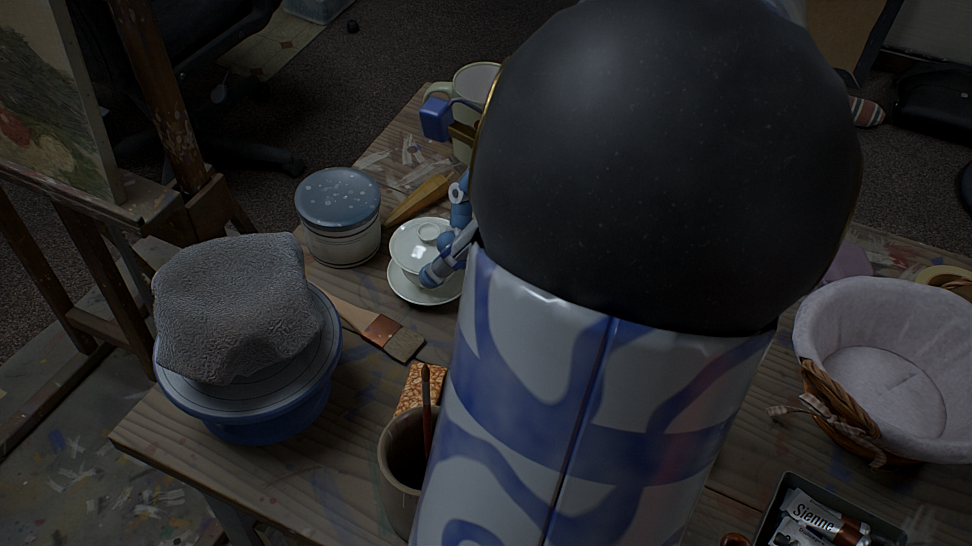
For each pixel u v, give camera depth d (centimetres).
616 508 20.2
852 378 97.5
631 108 16.8
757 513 88.4
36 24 88.4
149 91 98.7
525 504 20.5
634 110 16.8
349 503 87.6
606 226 17.2
